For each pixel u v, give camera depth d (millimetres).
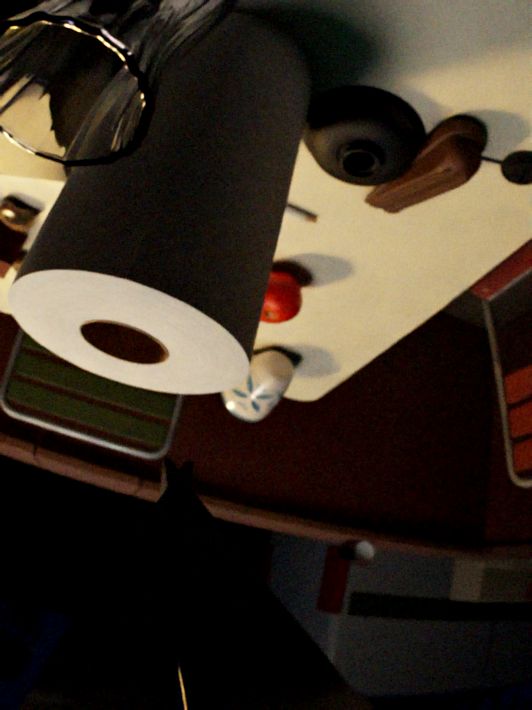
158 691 53
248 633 64
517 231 409
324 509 1427
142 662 56
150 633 61
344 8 257
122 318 209
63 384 1179
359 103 315
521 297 1653
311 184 422
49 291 199
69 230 190
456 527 1548
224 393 761
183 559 76
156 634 61
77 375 1192
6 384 1140
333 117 324
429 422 1658
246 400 736
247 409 745
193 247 196
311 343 703
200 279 194
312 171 407
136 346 258
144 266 183
